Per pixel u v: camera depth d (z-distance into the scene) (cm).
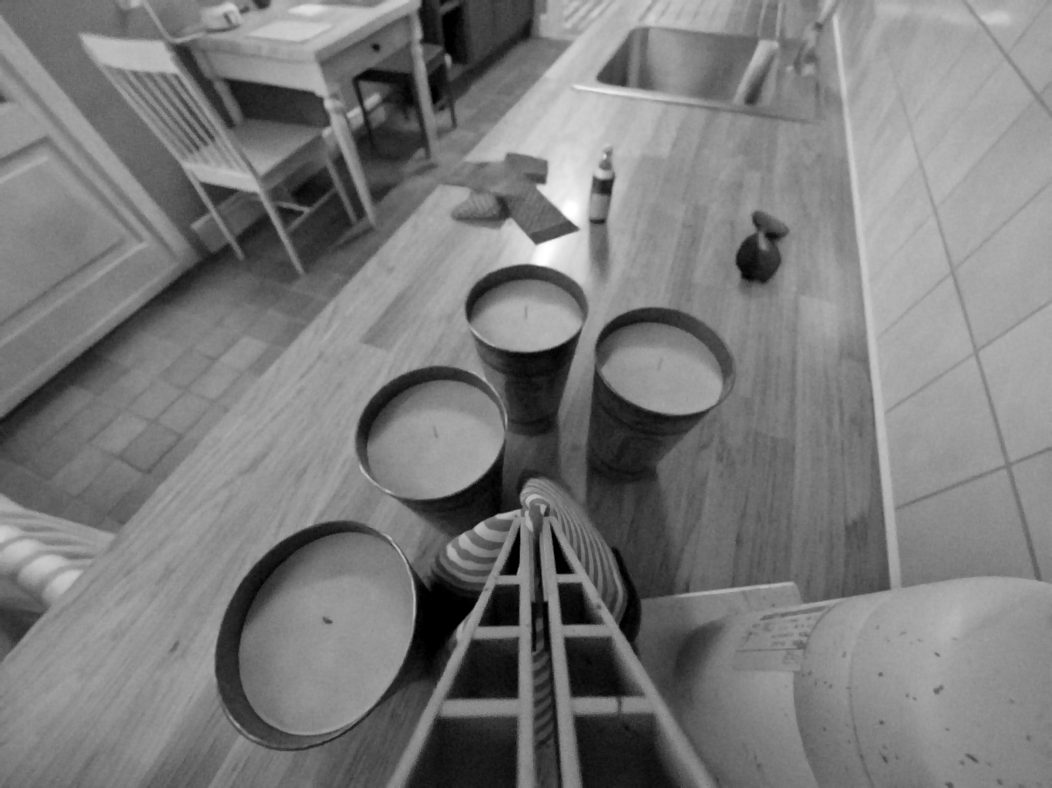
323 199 188.2
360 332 45.7
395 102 248.1
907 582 29.2
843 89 79.0
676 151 67.1
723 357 25.5
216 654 16.6
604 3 427.1
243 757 25.5
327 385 41.7
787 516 33.2
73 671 28.2
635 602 27.4
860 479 34.8
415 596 17.6
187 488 35.7
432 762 6.3
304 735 16.1
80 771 25.2
